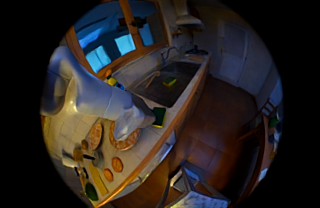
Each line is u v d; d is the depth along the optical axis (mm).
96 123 462
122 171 222
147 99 476
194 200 103
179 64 858
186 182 273
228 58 1062
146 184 688
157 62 838
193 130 1121
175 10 375
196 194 127
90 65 292
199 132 1071
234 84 1436
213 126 1054
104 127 412
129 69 592
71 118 241
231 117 1016
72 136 244
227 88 1481
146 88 567
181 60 848
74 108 262
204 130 1065
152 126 350
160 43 733
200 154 853
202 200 87
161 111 354
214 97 1413
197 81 487
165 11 338
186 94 430
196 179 540
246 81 984
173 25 625
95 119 473
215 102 1329
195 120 1219
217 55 1242
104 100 88
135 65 622
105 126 416
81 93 51
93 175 171
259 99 654
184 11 351
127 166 240
